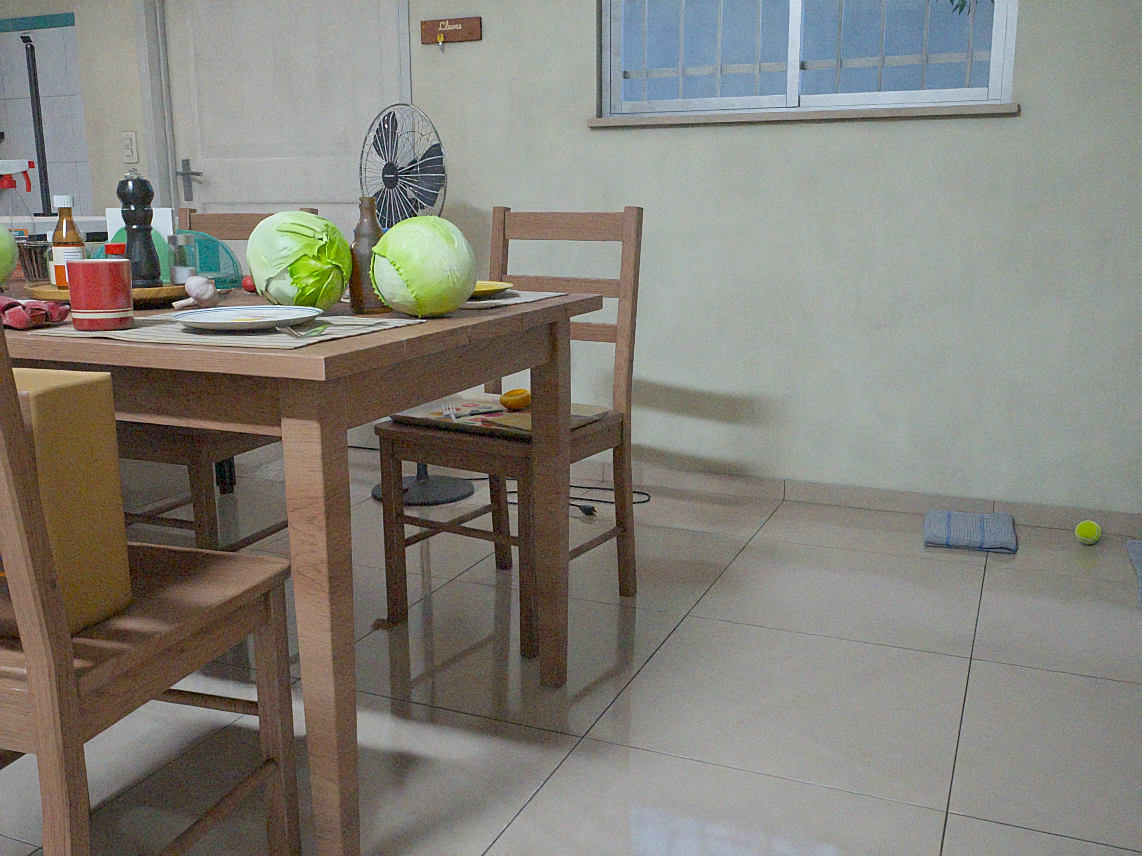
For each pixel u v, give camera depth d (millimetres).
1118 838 1570
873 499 3216
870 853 1537
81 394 1177
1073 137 2830
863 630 2326
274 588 1410
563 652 2060
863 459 3213
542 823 1616
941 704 1986
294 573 1340
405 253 1521
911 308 3075
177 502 2697
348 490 1346
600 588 2586
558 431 1944
